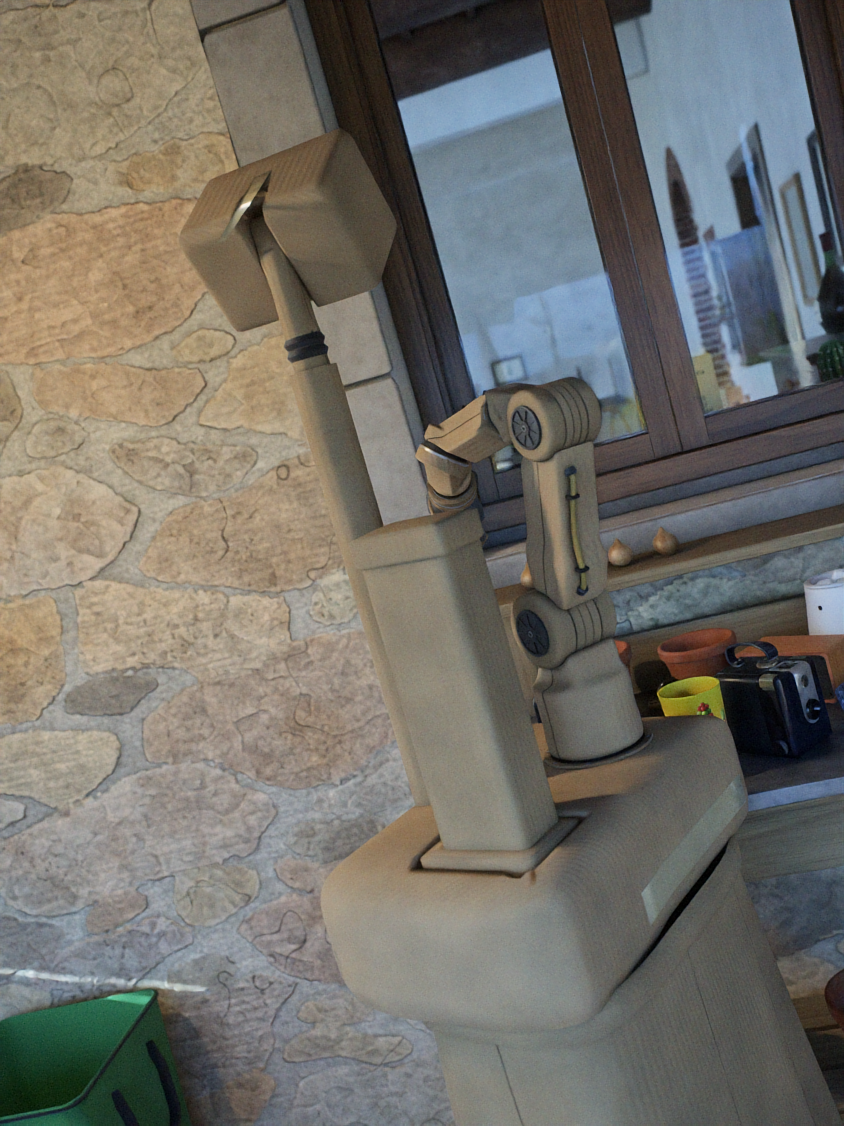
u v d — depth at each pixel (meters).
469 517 1.079
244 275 1.223
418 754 1.127
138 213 2.070
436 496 1.439
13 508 2.202
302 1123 2.335
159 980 2.338
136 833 2.280
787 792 1.471
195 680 2.211
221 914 2.287
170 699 2.227
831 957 2.131
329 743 2.193
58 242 2.100
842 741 1.566
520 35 8.377
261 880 2.267
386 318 2.130
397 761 2.177
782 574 2.021
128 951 2.330
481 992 1.053
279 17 1.981
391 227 1.267
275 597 2.162
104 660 2.229
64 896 2.324
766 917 2.127
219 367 2.104
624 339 2.193
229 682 2.198
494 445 1.277
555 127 12.319
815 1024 2.009
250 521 2.141
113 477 2.170
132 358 2.124
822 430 2.121
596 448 2.210
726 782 1.301
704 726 1.304
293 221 1.168
